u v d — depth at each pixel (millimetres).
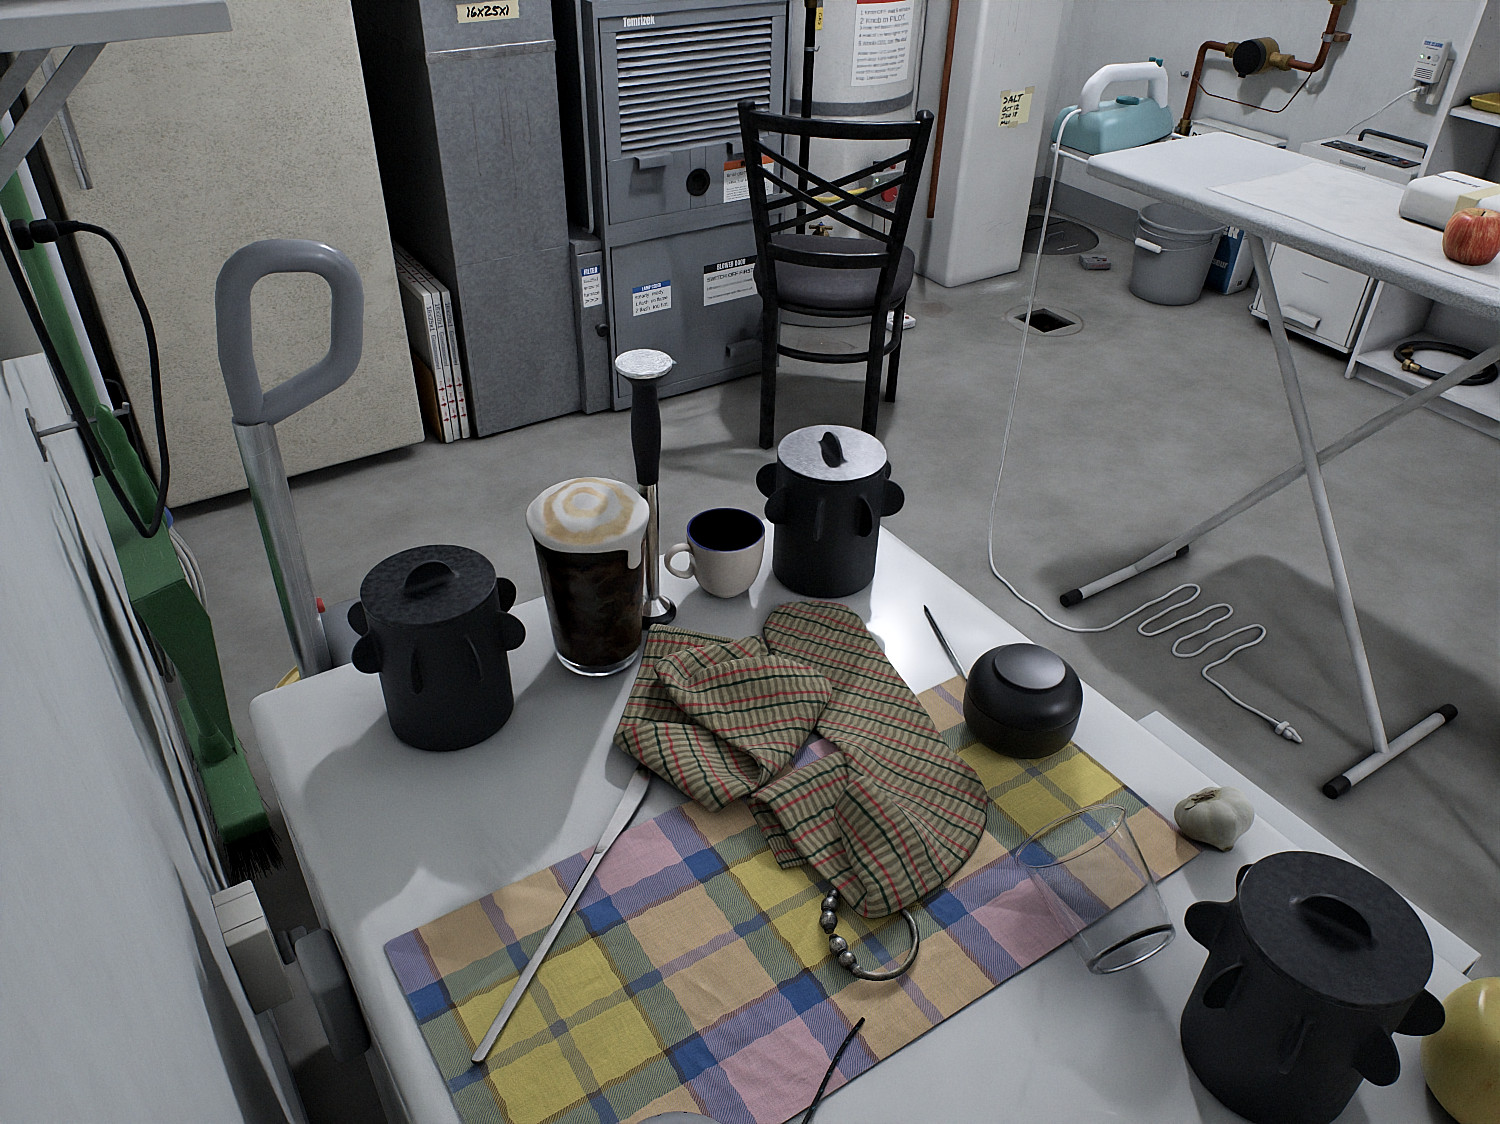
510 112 2445
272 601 2280
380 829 729
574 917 675
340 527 2502
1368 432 1862
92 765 537
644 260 2768
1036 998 639
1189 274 3571
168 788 1062
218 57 2080
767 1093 588
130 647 1317
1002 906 689
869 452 907
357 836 724
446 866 706
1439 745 2014
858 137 2258
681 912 680
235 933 1055
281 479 1021
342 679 846
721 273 2917
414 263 2738
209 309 2301
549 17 2387
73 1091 265
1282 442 2916
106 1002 349
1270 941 535
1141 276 3647
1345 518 2624
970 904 690
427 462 2738
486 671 767
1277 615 2316
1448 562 2486
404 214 2772
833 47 3003
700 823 737
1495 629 2293
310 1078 1463
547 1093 586
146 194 2130
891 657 881
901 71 3118
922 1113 583
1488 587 2412
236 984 1001
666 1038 613
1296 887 561
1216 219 1748
